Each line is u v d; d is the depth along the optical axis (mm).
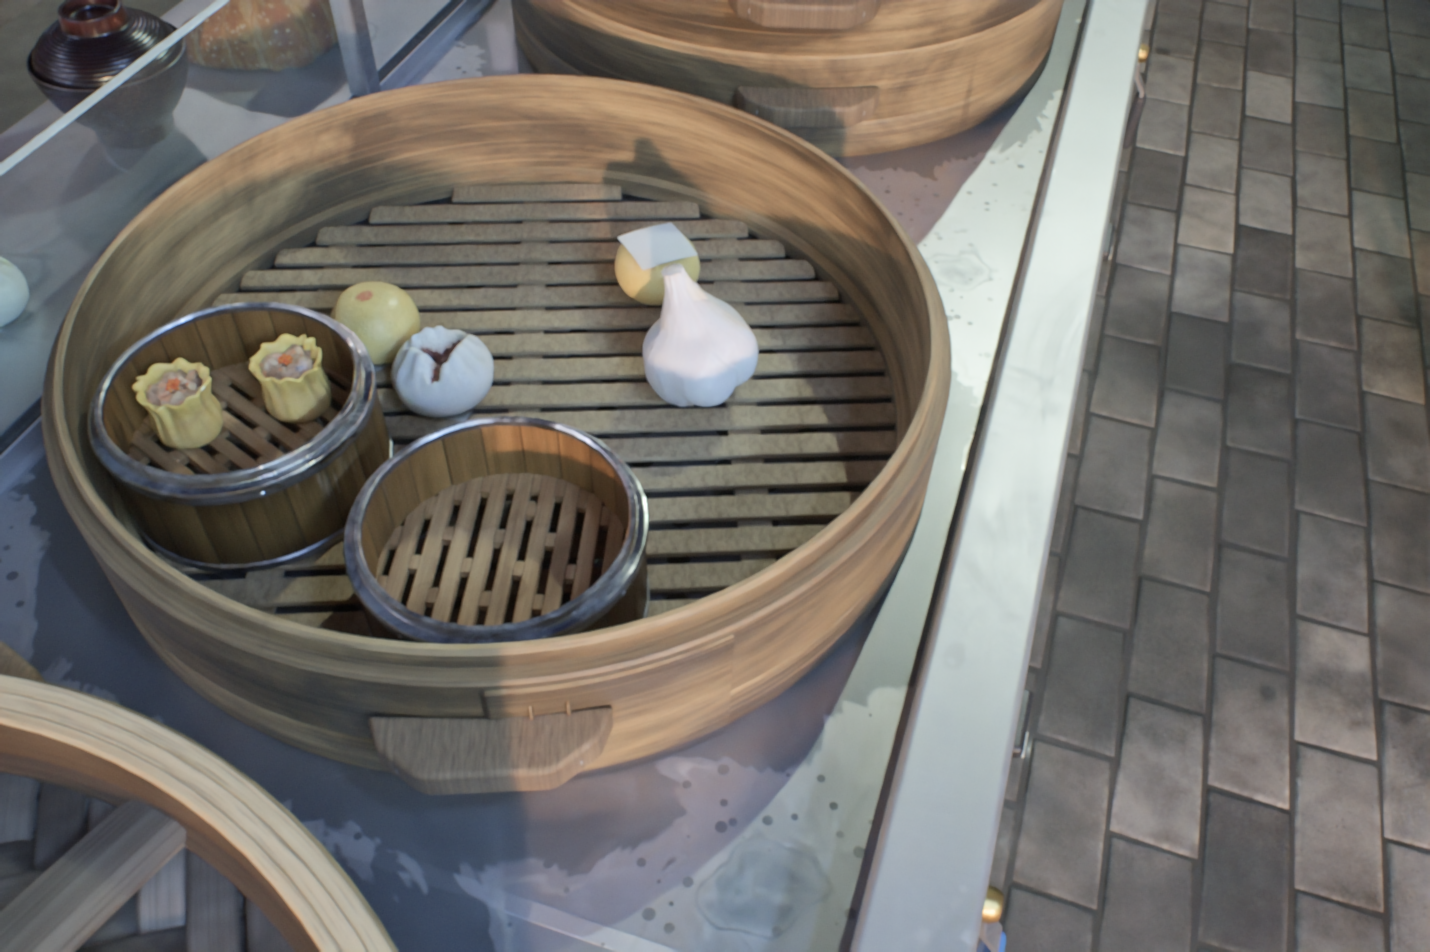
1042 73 930
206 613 476
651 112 746
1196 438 1863
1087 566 1686
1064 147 797
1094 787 1455
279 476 530
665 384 626
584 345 679
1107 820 1429
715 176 760
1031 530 572
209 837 360
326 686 468
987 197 817
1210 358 1990
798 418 644
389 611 483
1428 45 2736
